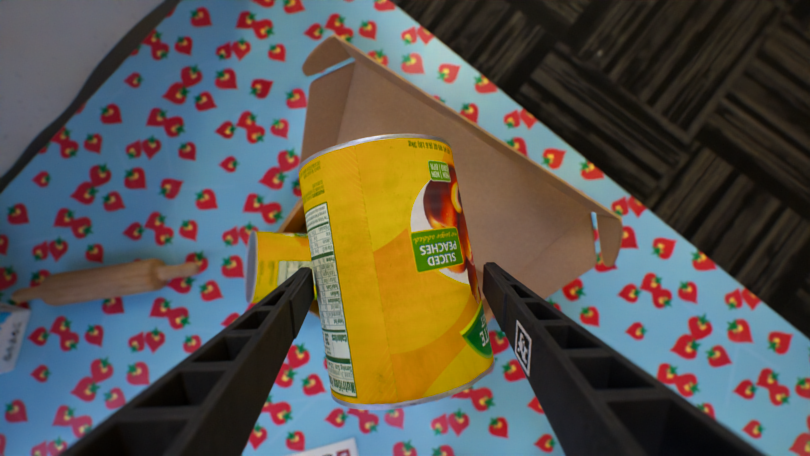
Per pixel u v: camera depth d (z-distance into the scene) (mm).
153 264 432
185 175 470
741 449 59
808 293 1218
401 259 130
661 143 1267
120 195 470
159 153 473
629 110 1279
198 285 458
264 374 97
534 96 1290
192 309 456
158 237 464
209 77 480
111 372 452
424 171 139
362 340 129
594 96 1285
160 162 472
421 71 474
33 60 419
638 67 1290
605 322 445
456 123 289
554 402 86
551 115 1283
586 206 279
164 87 480
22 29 395
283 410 444
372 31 480
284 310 115
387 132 336
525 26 1310
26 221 469
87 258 464
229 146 472
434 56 476
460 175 328
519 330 110
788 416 432
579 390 74
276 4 486
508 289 124
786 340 439
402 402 124
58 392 452
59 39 430
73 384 452
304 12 484
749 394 435
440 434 439
